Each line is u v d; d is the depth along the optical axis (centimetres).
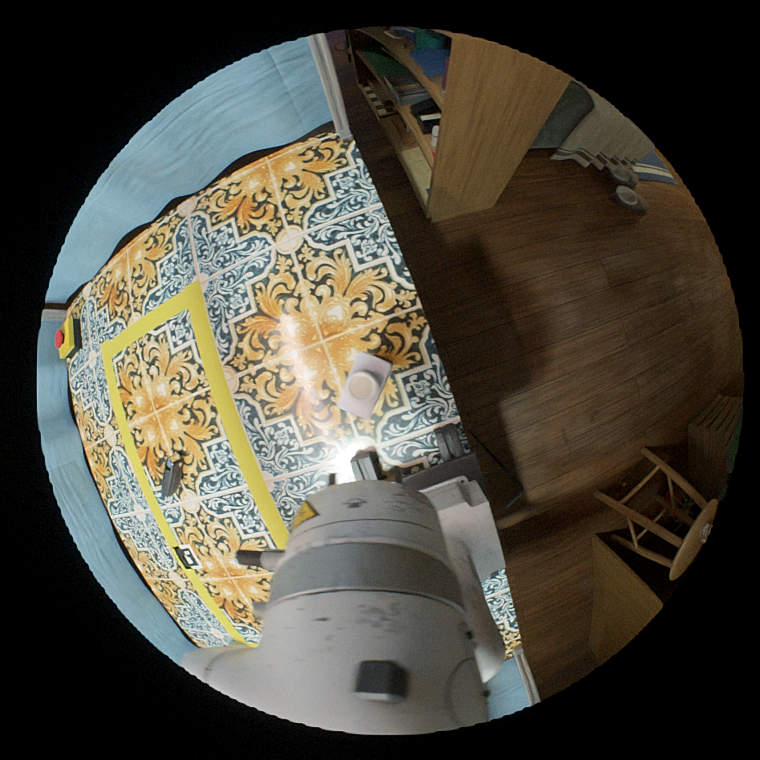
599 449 118.4
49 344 41.5
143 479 49.3
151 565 50.9
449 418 46.9
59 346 40.9
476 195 98.7
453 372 118.3
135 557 51.1
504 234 114.4
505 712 29.6
